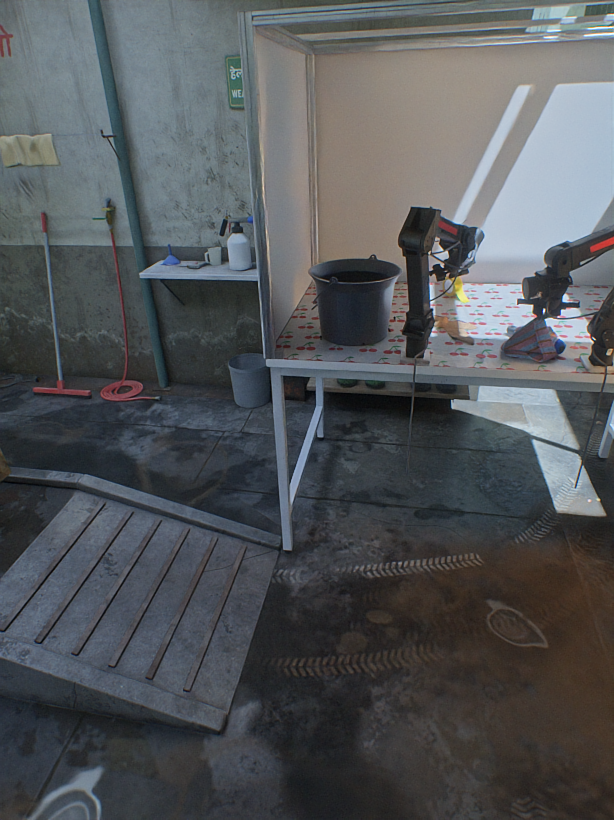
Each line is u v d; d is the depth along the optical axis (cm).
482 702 159.3
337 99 211.1
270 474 262.4
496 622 183.3
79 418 317.5
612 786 138.7
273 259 174.2
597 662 169.1
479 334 183.7
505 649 174.4
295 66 188.3
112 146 272.5
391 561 209.6
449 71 199.9
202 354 341.1
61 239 320.7
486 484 249.8
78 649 164.3
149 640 172.5
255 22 127.8
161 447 287.0
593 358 156.6
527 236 222.8
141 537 207.0
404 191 223.1
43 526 201.9
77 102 280.5
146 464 273.3
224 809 137.2
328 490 249.9
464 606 189.8
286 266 193.5
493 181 215.1
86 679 154.9
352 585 199.8
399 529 225.3
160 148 283.8
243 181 283.9
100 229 312.8
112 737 154.0
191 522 217.6
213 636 178.4
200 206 294.9
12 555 189.0
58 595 179.0
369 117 212.1
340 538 221.8
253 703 161.4
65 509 210.7
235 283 313.1
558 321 191.8
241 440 290.3
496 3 117.8
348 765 145.2
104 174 296.4
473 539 218.7
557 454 268.8
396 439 285.9
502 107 202.3
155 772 145.4
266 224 151.8
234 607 189.5
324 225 235.9
